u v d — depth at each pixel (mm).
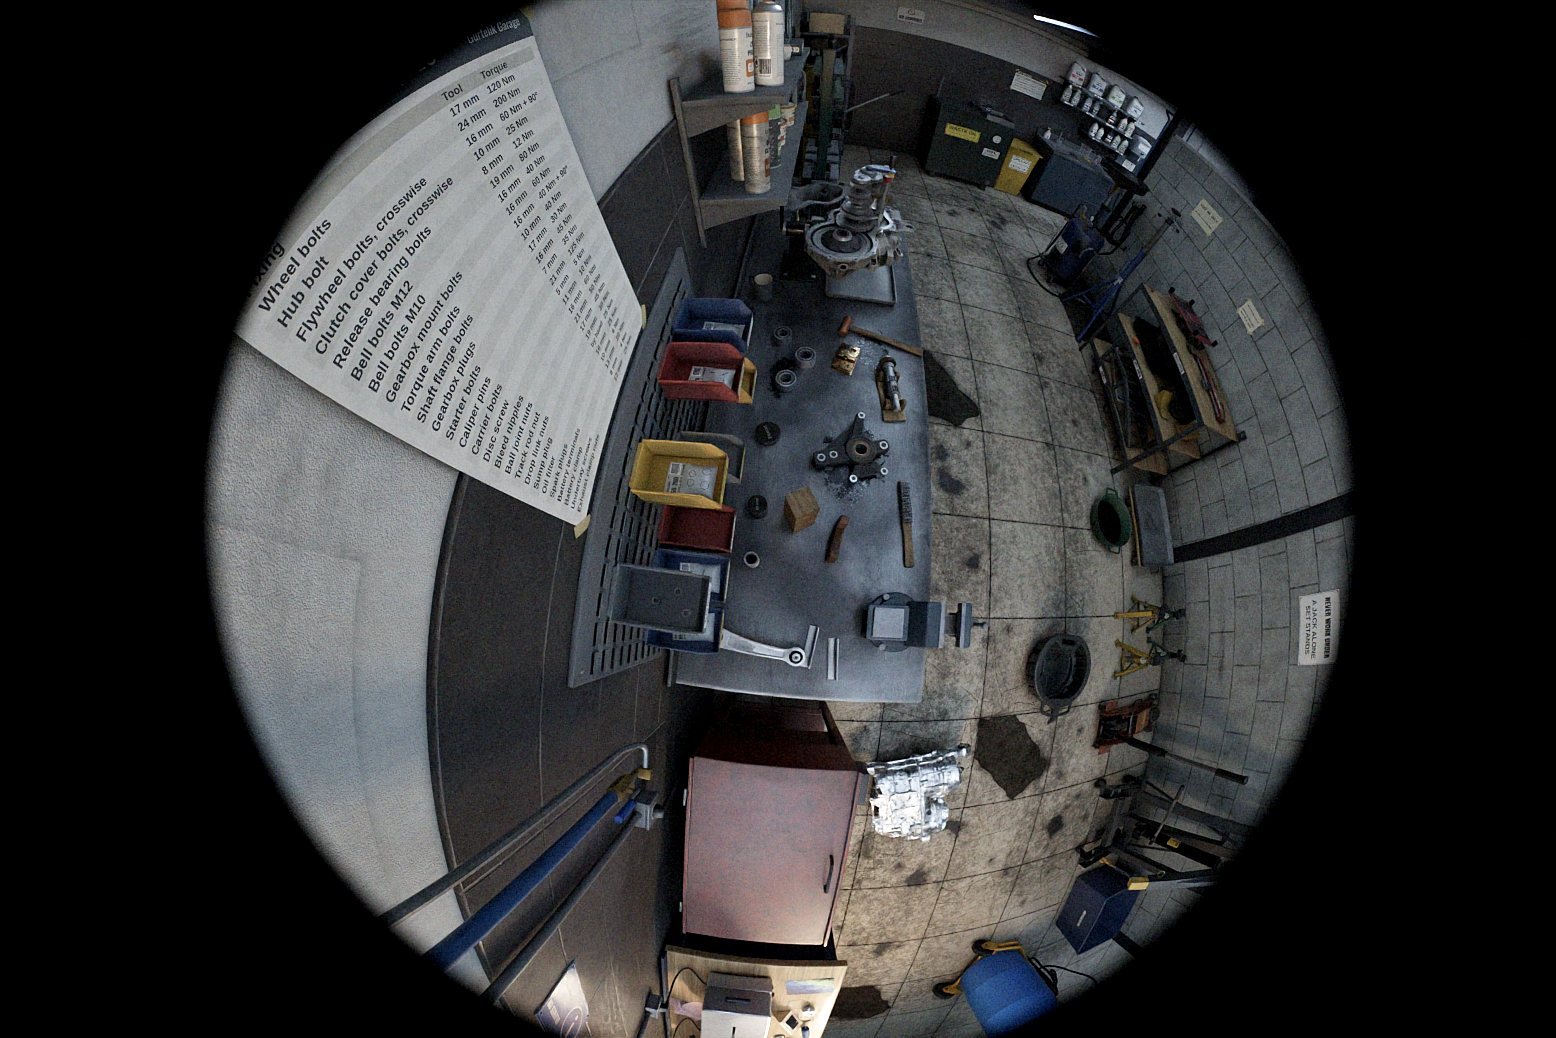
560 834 394
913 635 944
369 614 177
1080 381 2353
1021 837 1524
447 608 263
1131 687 1747
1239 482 1259
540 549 423
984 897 1401
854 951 1320
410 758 187
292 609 104
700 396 770
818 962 735
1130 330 1856
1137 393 1936
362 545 174
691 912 778
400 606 211
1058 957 1049
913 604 970
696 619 668
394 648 199
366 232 106
